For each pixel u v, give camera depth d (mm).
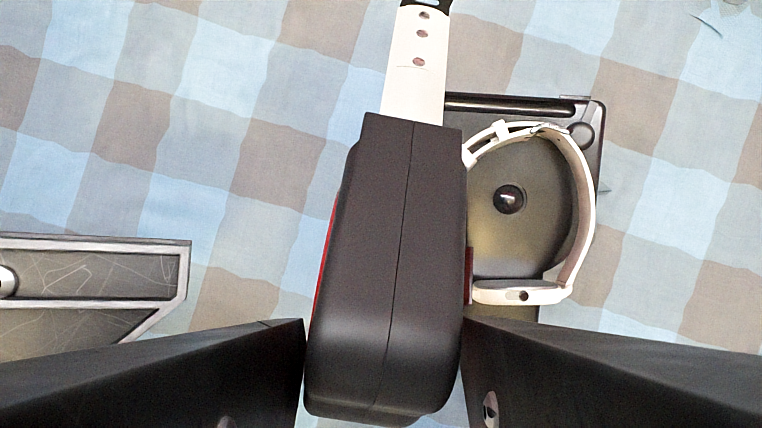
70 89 261
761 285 244
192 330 260
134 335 88
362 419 100
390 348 81
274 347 83
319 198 255
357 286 85
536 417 53
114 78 259
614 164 246
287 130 255
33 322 86
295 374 101
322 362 81
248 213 257
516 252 223
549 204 220
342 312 82
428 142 105
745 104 243
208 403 53
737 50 243
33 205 263
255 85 256
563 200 220
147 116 250
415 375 82
